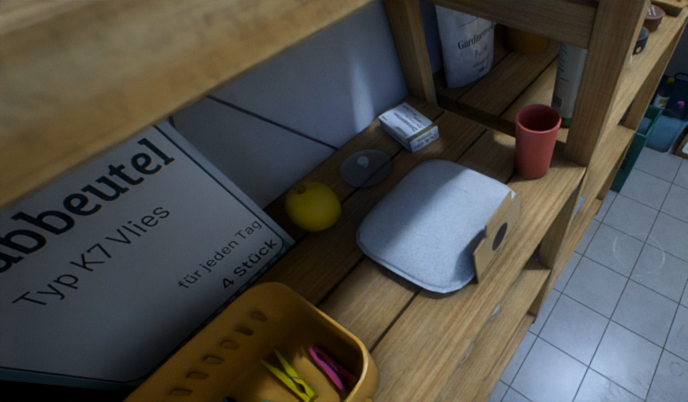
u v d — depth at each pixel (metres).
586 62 0.351
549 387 1.044
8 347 0.222
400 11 0.436
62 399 0.308
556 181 0.447
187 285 0.308
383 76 0.517
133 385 0.305
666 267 1.268
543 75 0.582
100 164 0.222
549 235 0.653
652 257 1.293
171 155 0.254
